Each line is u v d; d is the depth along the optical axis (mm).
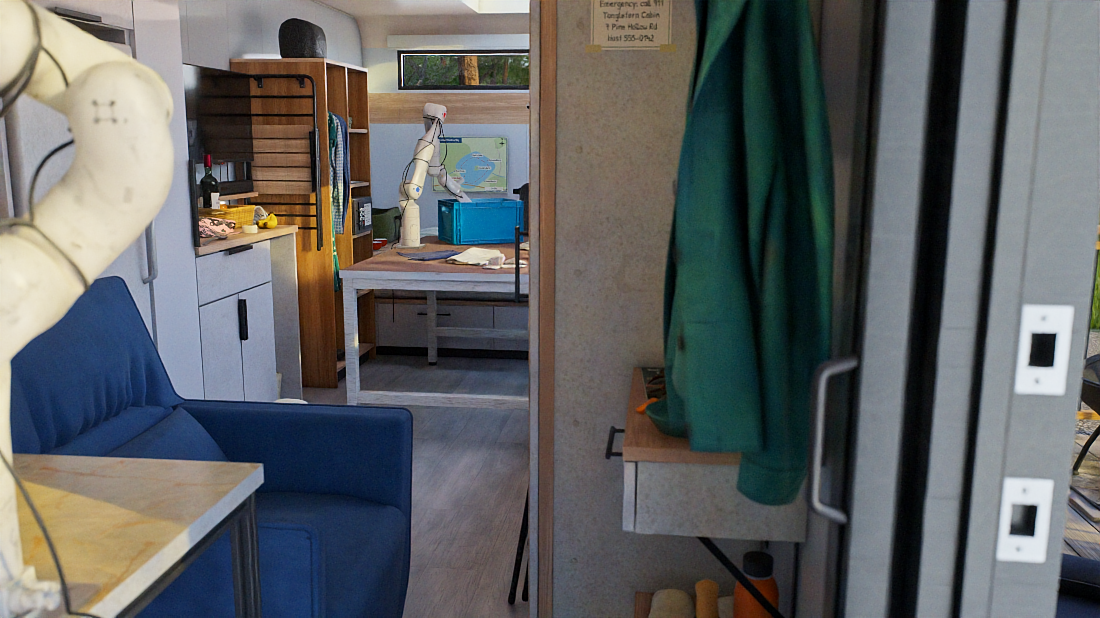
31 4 842
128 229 873
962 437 733
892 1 700
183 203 3113
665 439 1375
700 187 1056
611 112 1753
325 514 2131
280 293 4114
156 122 829
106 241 866
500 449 3937
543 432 1882
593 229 1797
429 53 6620
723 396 1061
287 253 4076
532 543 1935
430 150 4669
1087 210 691
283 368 4177
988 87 684
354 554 1950
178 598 1671
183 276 3126
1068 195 690
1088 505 3310
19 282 786
